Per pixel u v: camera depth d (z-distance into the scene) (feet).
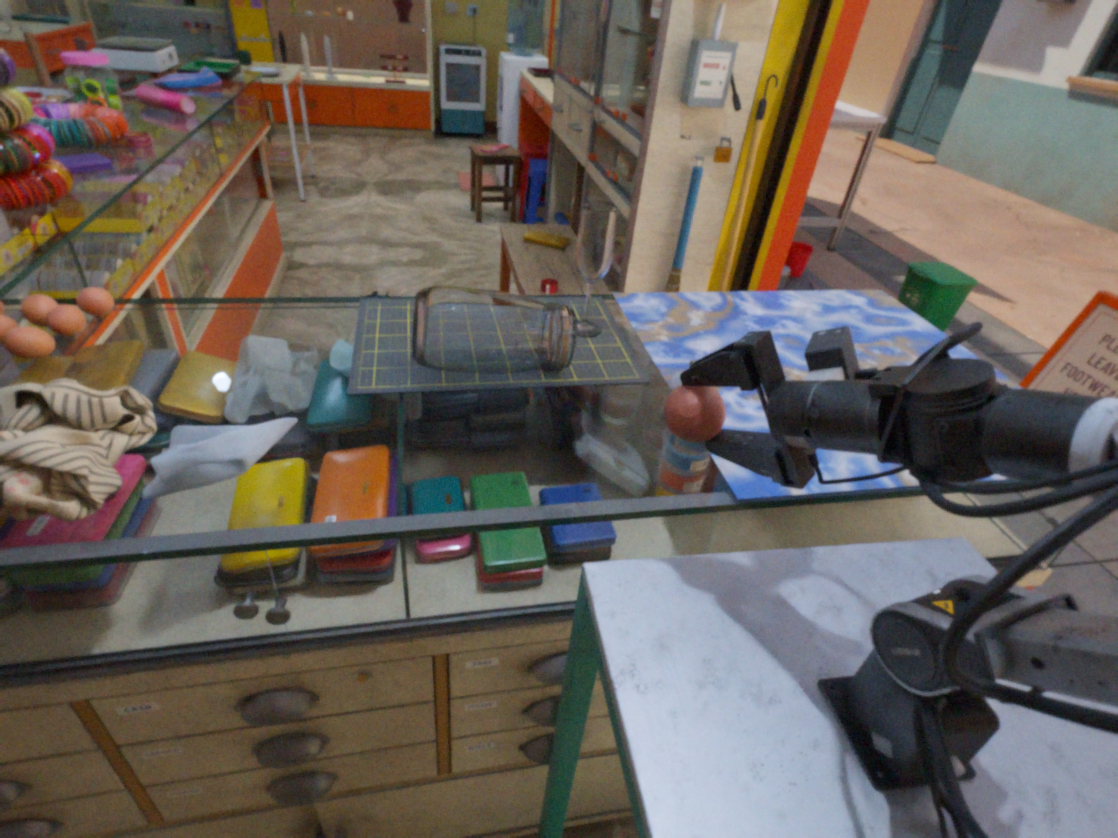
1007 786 1.635
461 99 19.664
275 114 18.812
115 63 8.428
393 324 3.403
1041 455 1.180
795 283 8.571
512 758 3.366
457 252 12.454
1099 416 1.118
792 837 1.494
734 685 1.800
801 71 6.374
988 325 11.521
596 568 2.111
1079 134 17.726
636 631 1.921
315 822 3.494
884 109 12.498
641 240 7.116
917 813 1.562
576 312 3.695
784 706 1.760
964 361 1.417
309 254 11.799
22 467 2.062
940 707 1.469
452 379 3.002
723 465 2.630
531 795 3.711
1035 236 16.191
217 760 2.848
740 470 2.612
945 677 1.391
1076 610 1.401
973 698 1.517
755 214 7.100
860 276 13.037
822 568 2.191
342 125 19.363
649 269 7.353
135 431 2.436
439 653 2.688
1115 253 15.487
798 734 1.698
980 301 12.401
